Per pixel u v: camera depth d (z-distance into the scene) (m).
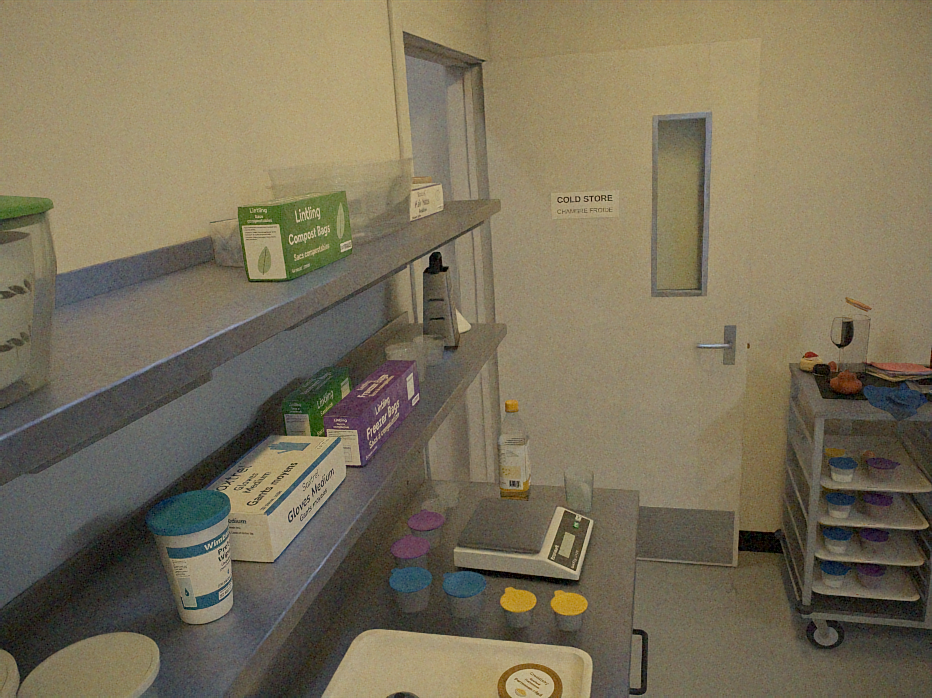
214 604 0.785
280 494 0.923
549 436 3.209
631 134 2.780
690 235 2.978
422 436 1.260
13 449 0.459
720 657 2.661
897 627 2.758
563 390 3.133
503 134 2.889
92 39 0.899
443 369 1.597
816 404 2.427
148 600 0.836
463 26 2.587
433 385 1.498
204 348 0.651
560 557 1.636
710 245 2.827
